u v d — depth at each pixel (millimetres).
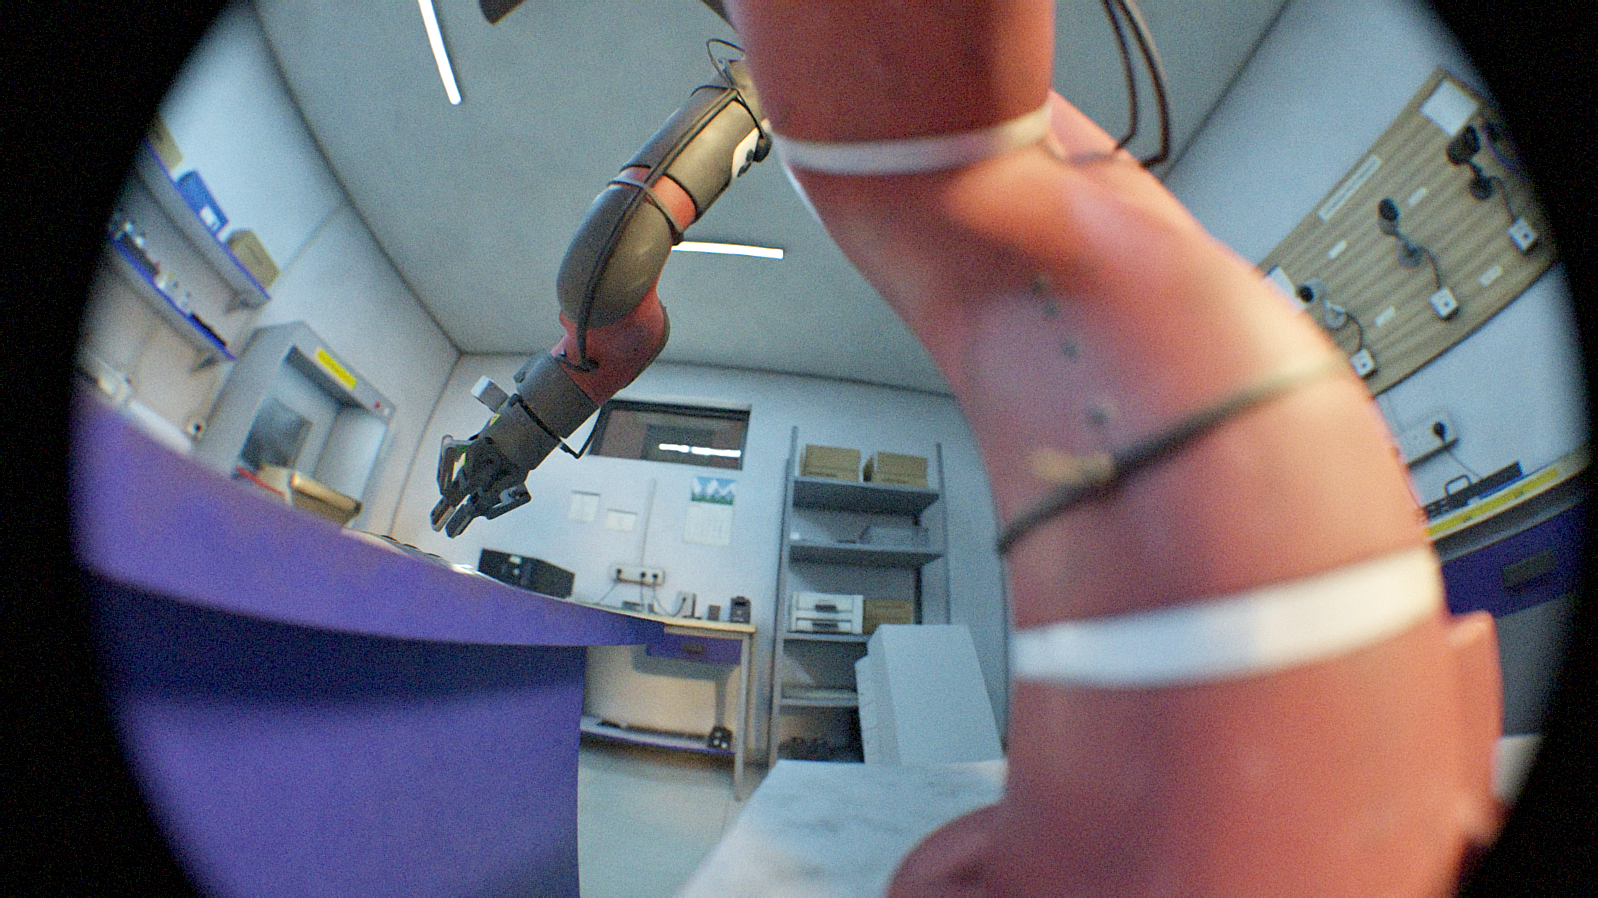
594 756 1610
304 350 891
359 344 1544
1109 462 76
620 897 616
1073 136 137
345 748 104
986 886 78
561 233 1767
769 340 2665
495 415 338
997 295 130
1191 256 79
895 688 1518
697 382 2846
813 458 2357
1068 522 88
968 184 130
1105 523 77
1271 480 50
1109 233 99
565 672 418
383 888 84
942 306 157
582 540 2281
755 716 2069
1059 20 810
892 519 2675
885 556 2251
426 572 129
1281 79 537
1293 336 57
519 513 2259
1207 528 57
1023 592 103
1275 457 51
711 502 2522
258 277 651
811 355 2801
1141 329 81
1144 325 81
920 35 83
